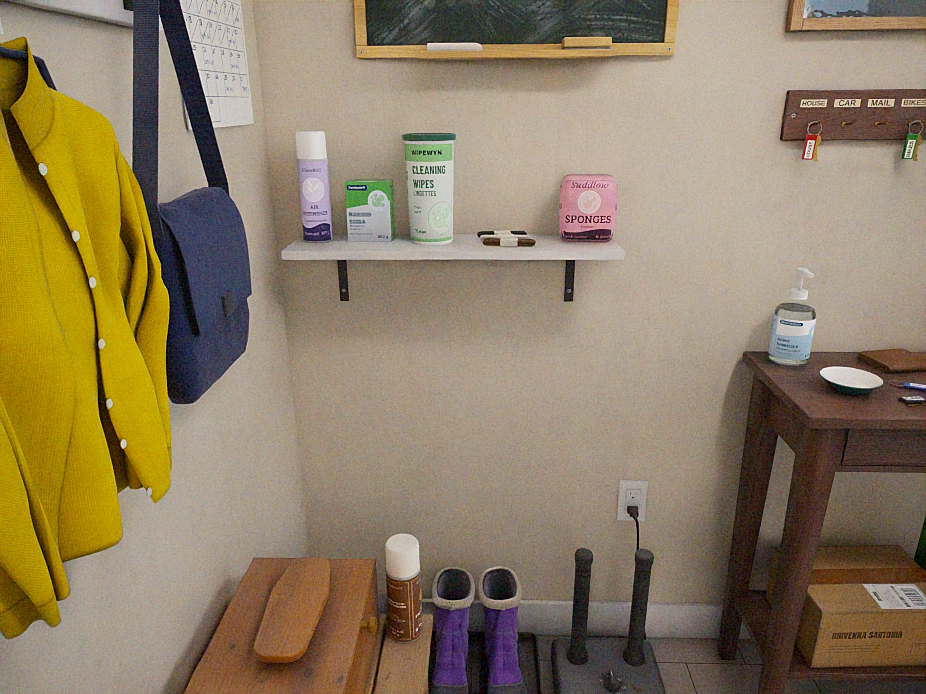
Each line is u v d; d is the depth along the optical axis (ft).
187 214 2.803
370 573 3.794
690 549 5.607
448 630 5.183
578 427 5.255
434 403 5.225
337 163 4.626
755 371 4.693
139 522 2.922
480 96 4.448
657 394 5.138
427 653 3.829
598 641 5.495
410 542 3.776
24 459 1.780
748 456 5.025
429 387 5.180
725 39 4.284
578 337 5.001
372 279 4.900
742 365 5.035
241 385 4.135
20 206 1.754
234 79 3.937
